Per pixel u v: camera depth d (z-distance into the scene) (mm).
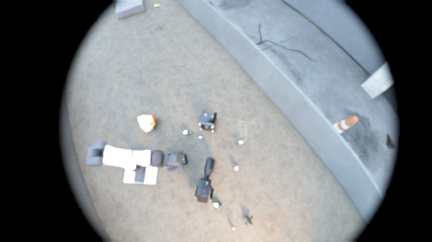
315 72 2074
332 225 877
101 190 831
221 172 951
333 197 948
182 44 1337
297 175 986
